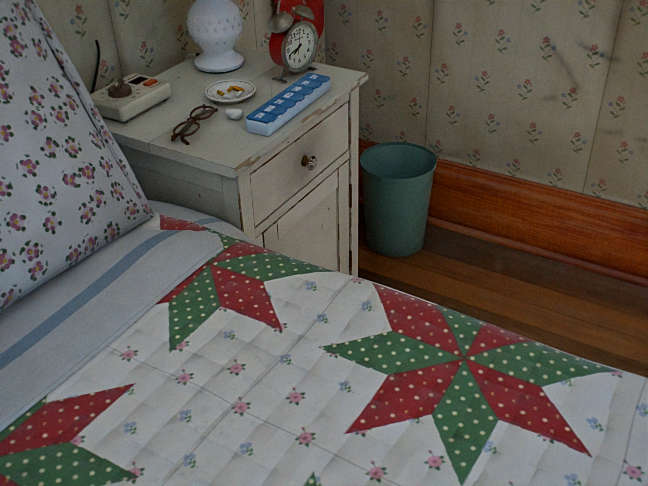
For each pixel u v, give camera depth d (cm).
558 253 209.5
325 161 147.1
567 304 194.0
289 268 107.0
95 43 143.4
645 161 185.5
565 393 86.6
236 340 95.5
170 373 91.0
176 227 116.3
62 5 134.5
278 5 138.7
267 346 94.4
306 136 137.9
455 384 88.2
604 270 203.4
